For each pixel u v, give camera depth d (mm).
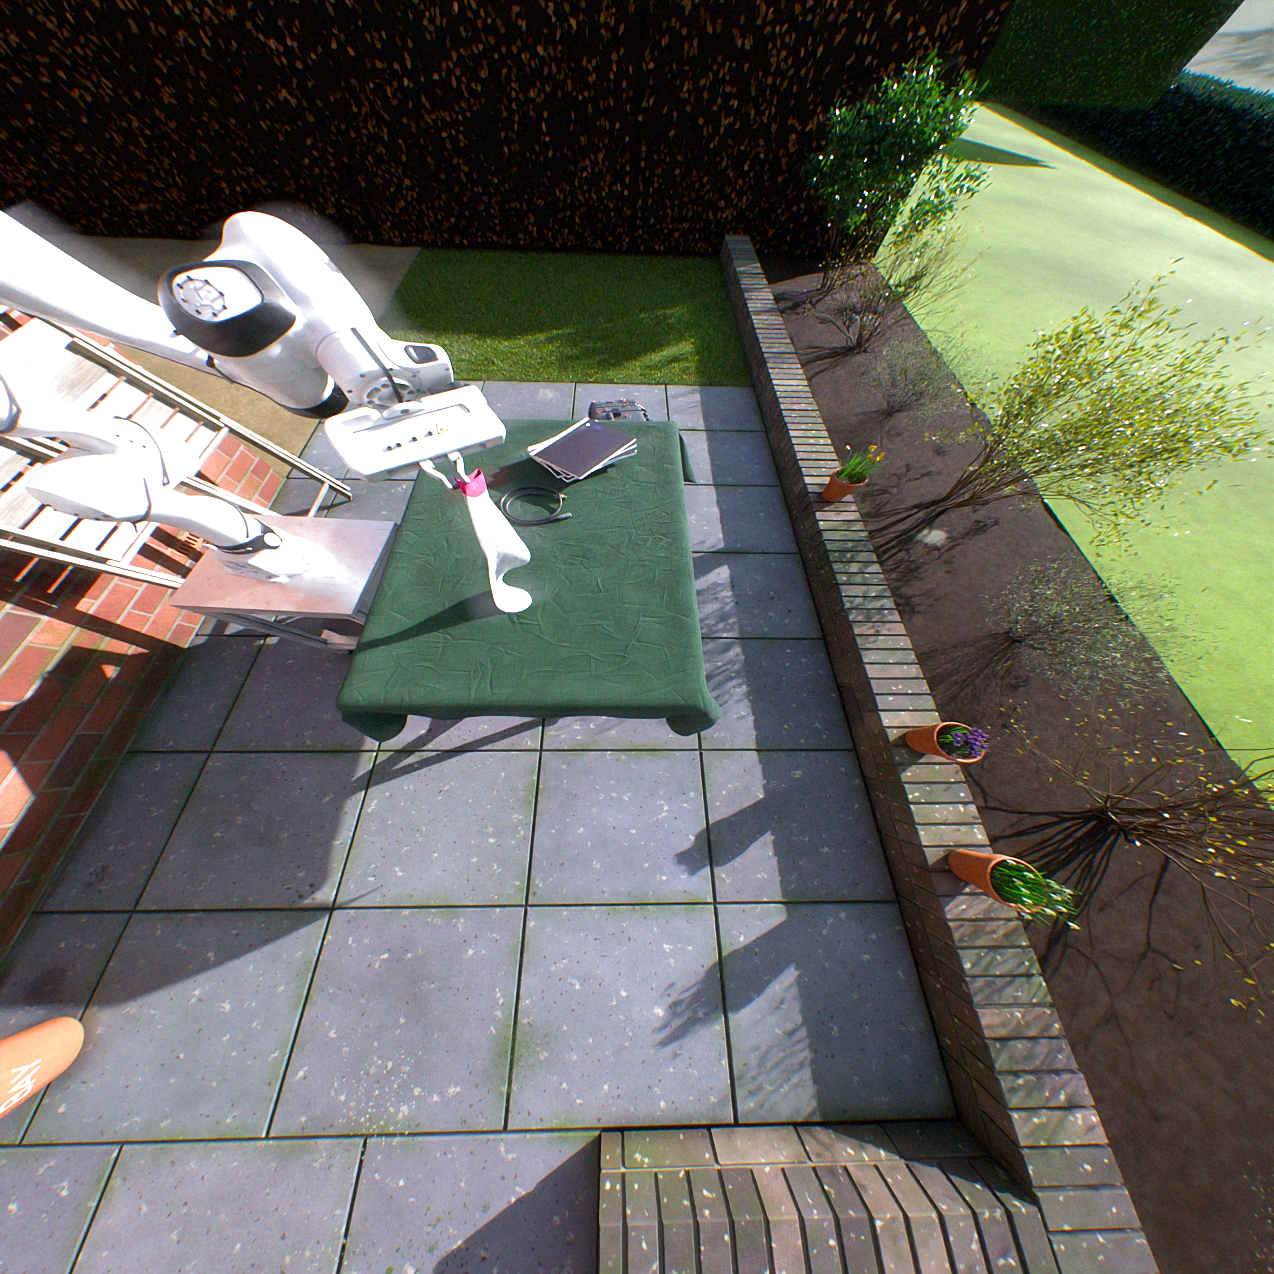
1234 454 1063
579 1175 850
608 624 726
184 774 1214
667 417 2148
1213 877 1156
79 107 2414
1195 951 1063
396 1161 852
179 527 695
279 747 1259
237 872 1097
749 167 2669
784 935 1060
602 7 2084
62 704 1099
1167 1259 818
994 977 903
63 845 1104
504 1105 899
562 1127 883
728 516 1797
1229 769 1304
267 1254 790
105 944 1014
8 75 2288
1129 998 1021
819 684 1414
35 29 2137
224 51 2205
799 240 3058
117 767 1223
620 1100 906
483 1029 957
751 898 1099
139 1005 960
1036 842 1189
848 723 1375
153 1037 934
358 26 2134
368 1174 843
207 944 1019
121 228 2983
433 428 418
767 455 2011
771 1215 729
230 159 2628
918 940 1034
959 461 2039
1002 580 1664
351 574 909
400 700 642
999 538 1780
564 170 2690
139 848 1117
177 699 1324
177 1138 860
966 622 1555
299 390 411
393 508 1766
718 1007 988
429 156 2626
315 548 942
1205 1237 828
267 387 398
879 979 1021
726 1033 969
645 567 792
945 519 1840
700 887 1108
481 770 1243
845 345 2559
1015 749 1319
